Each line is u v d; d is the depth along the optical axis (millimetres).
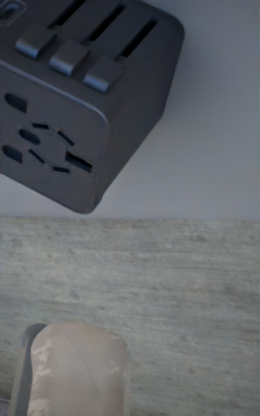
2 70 222
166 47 239
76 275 1804
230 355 1729
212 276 1572
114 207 324
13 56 222
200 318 1688
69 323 98
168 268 1622
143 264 1654
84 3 242
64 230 1706
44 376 88
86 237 1685
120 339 96
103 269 1736
